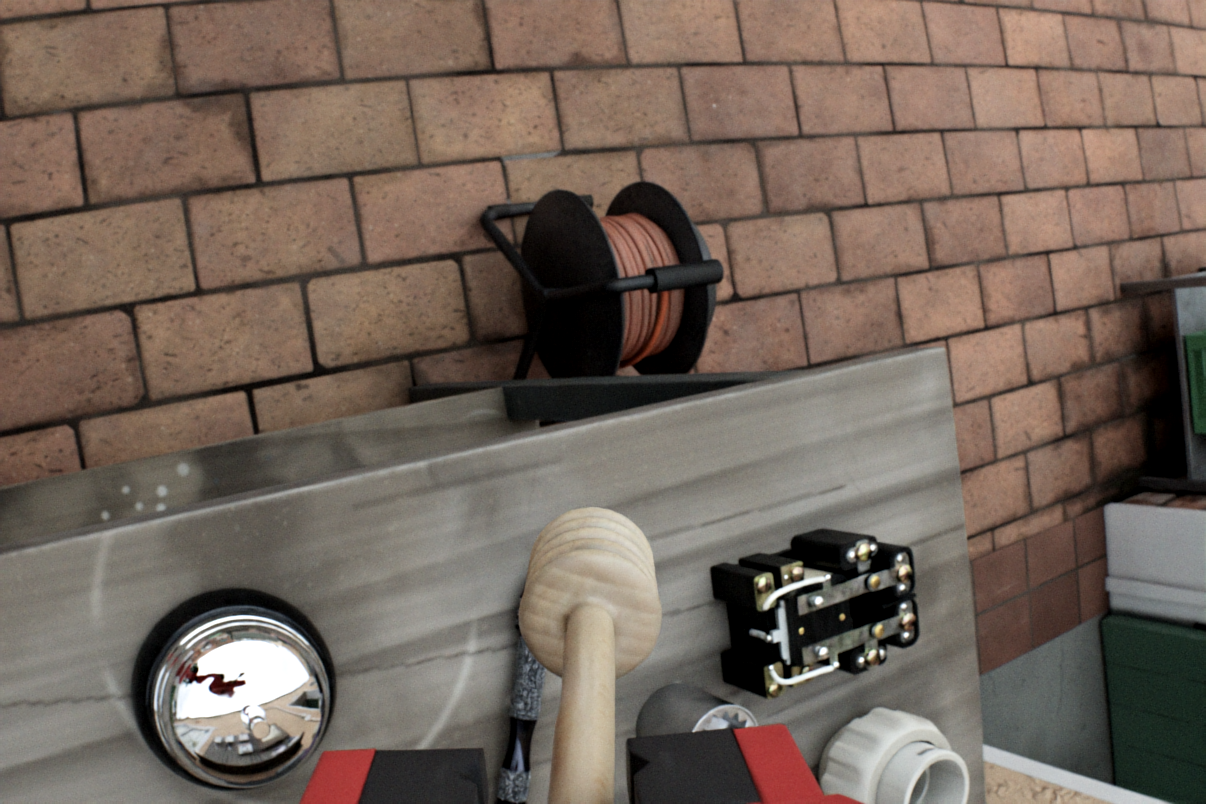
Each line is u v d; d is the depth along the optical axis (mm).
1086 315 1969
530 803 482
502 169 1389
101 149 1147
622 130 1471
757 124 1582
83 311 1145
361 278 1302
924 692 601
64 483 871
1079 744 1999
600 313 1185
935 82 1765
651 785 83
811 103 1632
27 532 856
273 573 425
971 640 619
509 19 1387
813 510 556
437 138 1343
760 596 495
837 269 1661
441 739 461
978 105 1818
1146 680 1929
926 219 1753
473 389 1139
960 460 1799
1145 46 2086
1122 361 2031
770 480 543
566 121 1430
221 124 1213
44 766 380
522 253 1331
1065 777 1003
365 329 1306
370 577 445
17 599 376
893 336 1717
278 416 1256
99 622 392
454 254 1361
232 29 1214
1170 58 2135
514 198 1396
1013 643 1883
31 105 1105
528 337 1284
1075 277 1952
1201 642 1794
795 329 1619
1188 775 1879
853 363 585
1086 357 1970
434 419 1035
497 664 473
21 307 1111
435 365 1349
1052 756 1957
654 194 1249
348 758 90
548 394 979
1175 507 1898
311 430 977
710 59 1540
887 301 1710
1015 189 1866
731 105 1559
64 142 1126
